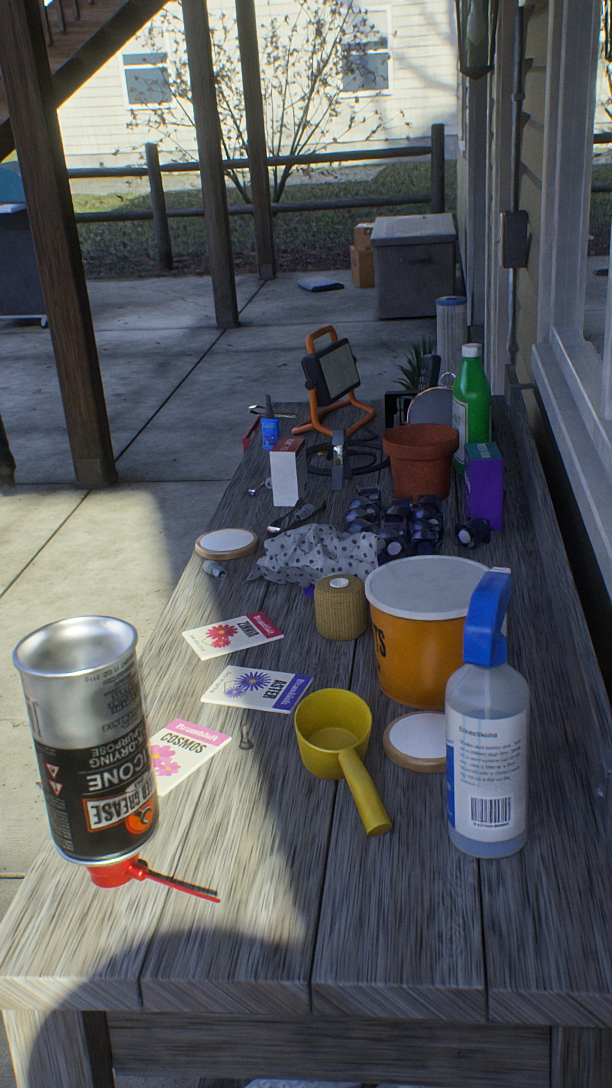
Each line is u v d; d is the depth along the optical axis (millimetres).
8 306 7660
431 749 1093
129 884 960
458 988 832
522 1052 922
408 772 1085
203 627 1398
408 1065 942
